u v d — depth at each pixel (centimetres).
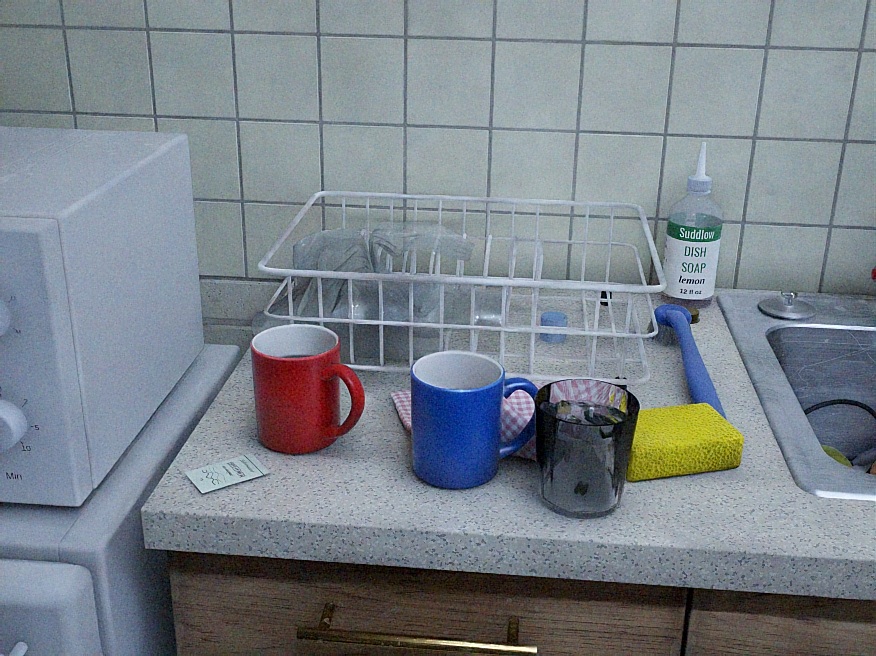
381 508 83.9
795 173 127.3
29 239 80.3
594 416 83.3
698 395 100.6
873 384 123.4
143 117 132.6
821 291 132.8
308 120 130.6
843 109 123.8
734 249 131.7
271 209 135.6
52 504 89.8
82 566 85.5
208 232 137.7
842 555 78.9
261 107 130.5
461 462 85.3
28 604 81.7
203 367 120.3
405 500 85.1
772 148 126.4
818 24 120.4
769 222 130.0
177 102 131.3
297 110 130.2
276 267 138.6
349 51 126.8
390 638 85.3
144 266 101.5
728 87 124.1
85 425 90.1
